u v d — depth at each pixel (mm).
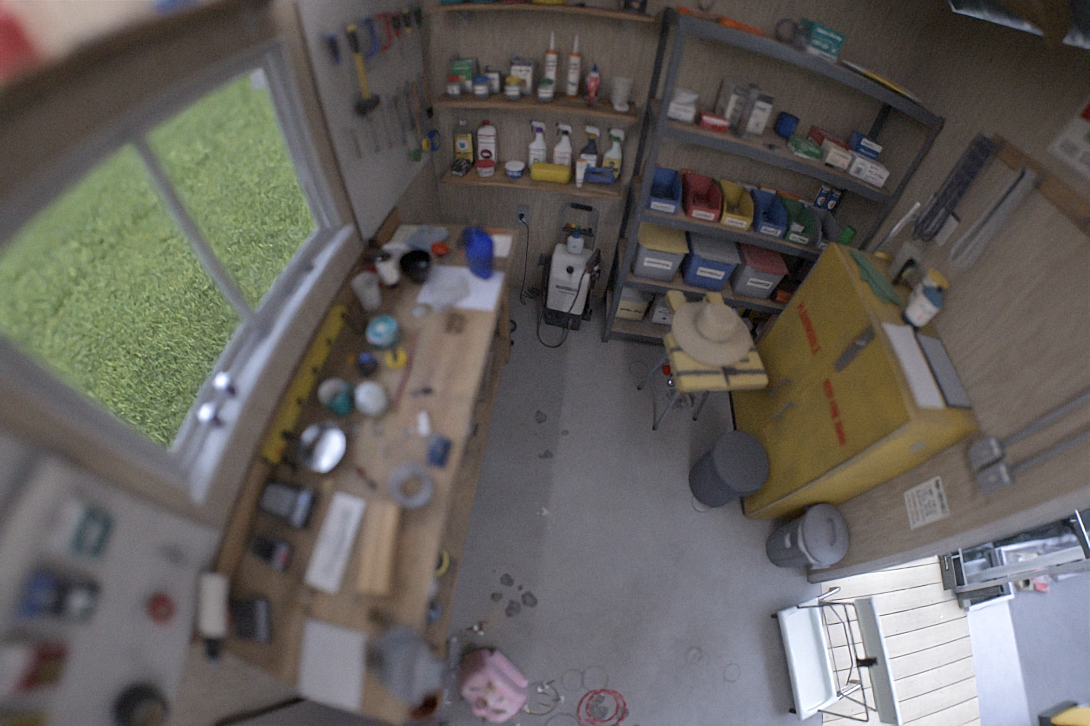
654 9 1173
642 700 1305
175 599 565
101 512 414
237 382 853
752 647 1417
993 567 1477
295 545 865
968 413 834
